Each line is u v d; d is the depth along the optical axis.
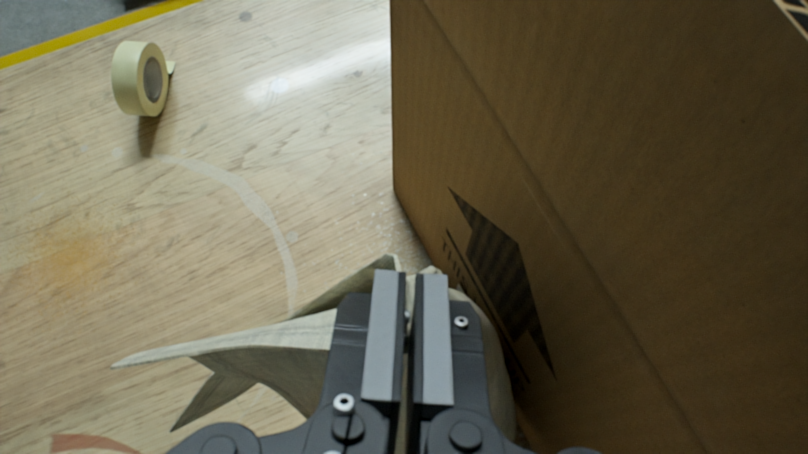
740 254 0.111
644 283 0.159
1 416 0.393
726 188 0.106
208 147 0.467
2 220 0.443
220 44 0.503
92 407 0.396
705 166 0.109
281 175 0.460
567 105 0.152
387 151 0.468
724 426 0.153
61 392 0.399
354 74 0.494
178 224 0.444
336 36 0.507
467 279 0.356
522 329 0.291
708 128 0.103
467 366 0.112
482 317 0.202
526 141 0.194
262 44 0.503
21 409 0.395
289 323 0.146
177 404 0.398
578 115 0.149
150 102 0.455
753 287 0.112
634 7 0.107
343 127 0.476
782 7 0.078
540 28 0.146
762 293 0.110
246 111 0.479
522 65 0.168
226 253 0.436
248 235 0.442
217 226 0.444
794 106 0.083
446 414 0.096
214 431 0.090
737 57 0.089
